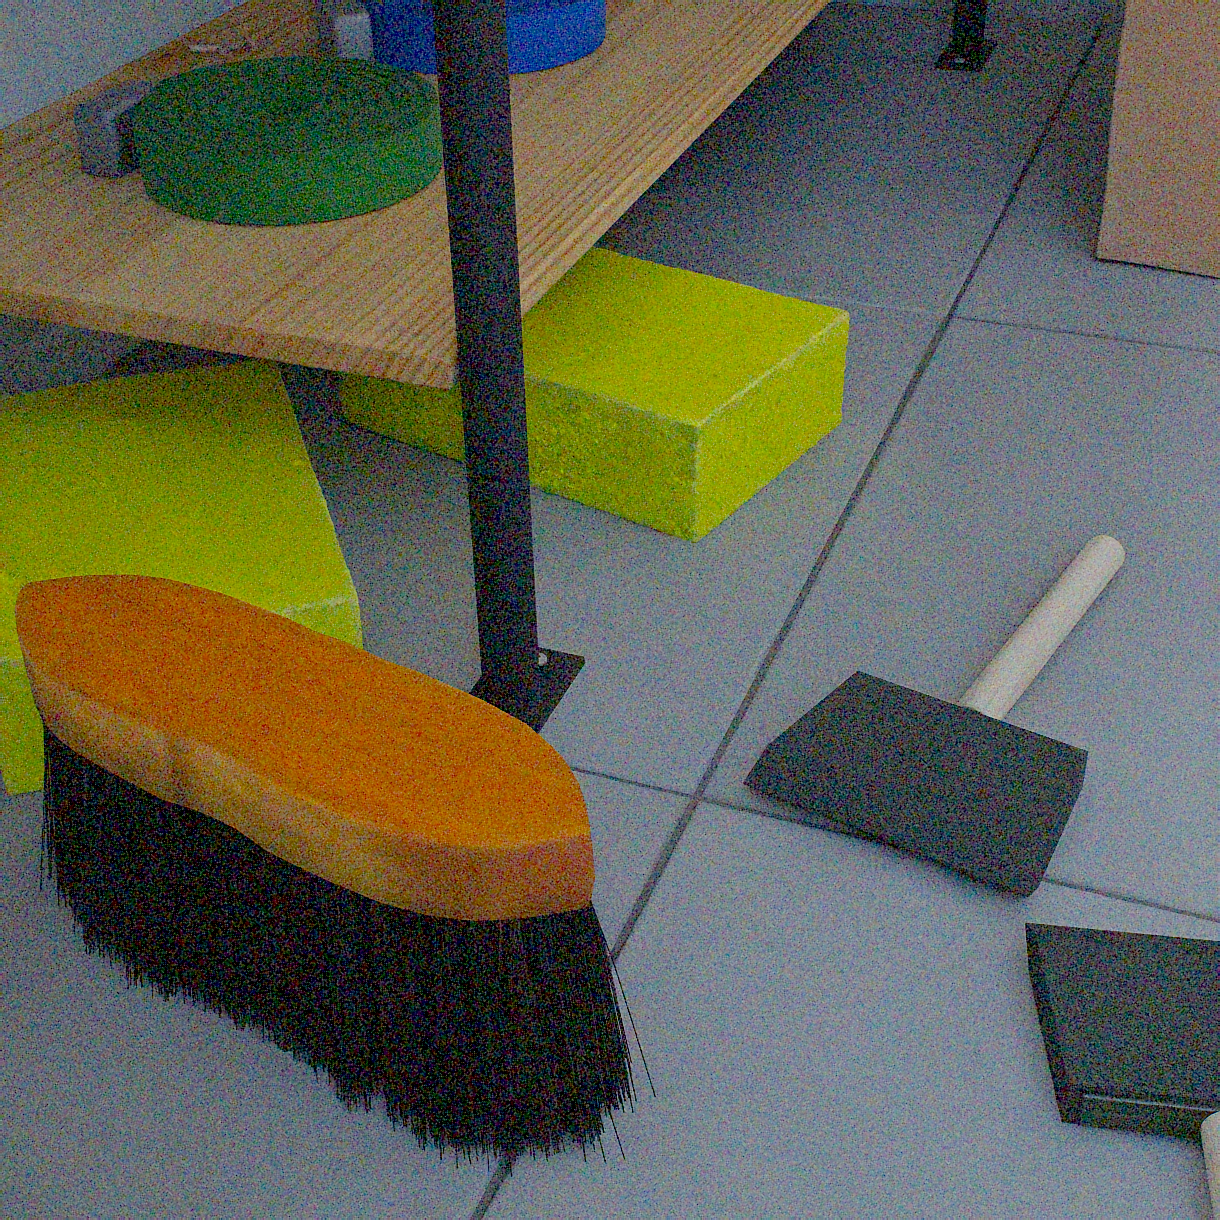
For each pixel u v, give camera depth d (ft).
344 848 1.468
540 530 2.446
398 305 1.954
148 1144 1.595
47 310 2.005
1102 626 2.237
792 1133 1.594
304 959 1.587
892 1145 1.581
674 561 2.375
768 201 3.428
